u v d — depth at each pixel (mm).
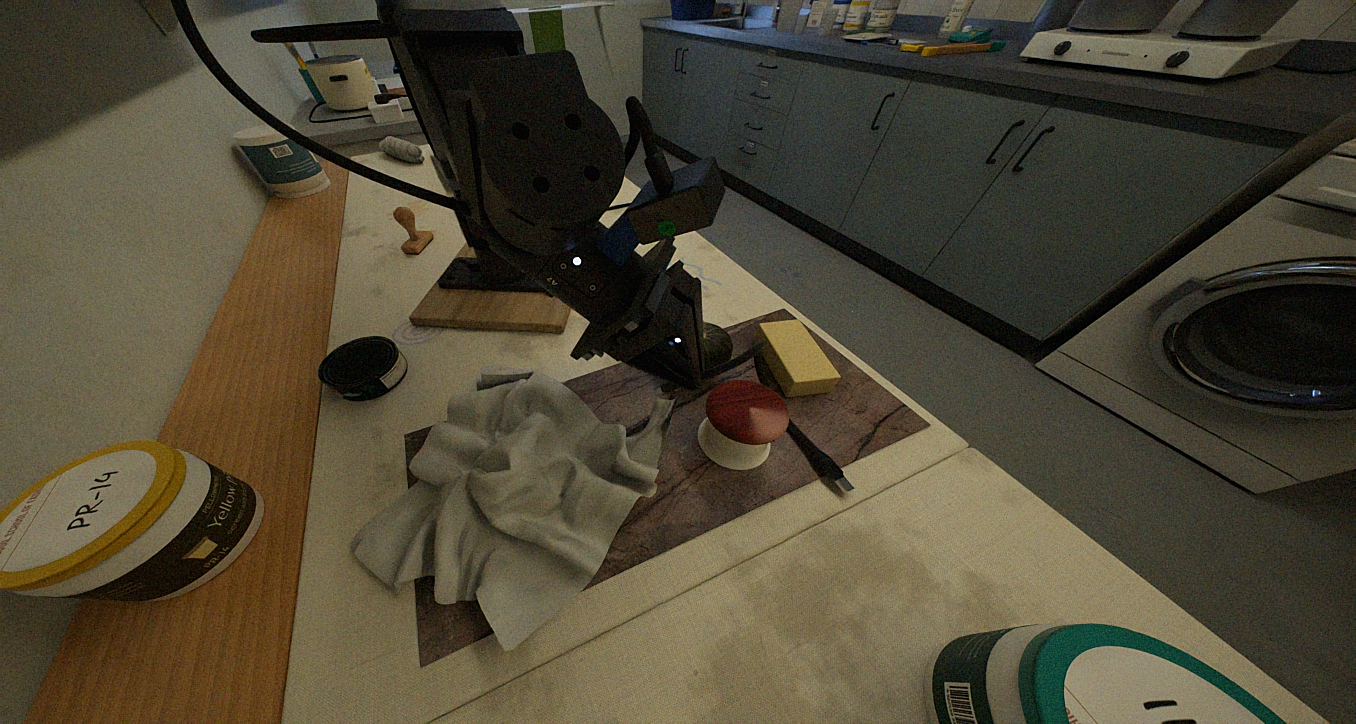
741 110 2321
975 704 197
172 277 511
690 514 320
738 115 2357
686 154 3095
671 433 375
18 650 262
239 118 863
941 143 1462
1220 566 983
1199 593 946
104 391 377
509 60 144
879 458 350
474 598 281
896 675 245
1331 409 916
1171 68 1040
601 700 243
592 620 273
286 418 414
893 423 372
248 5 1204
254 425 410
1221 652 246
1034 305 1379
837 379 380
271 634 276
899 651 253
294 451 384
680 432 376
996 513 312
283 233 726
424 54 198
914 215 1640
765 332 428
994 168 1347
